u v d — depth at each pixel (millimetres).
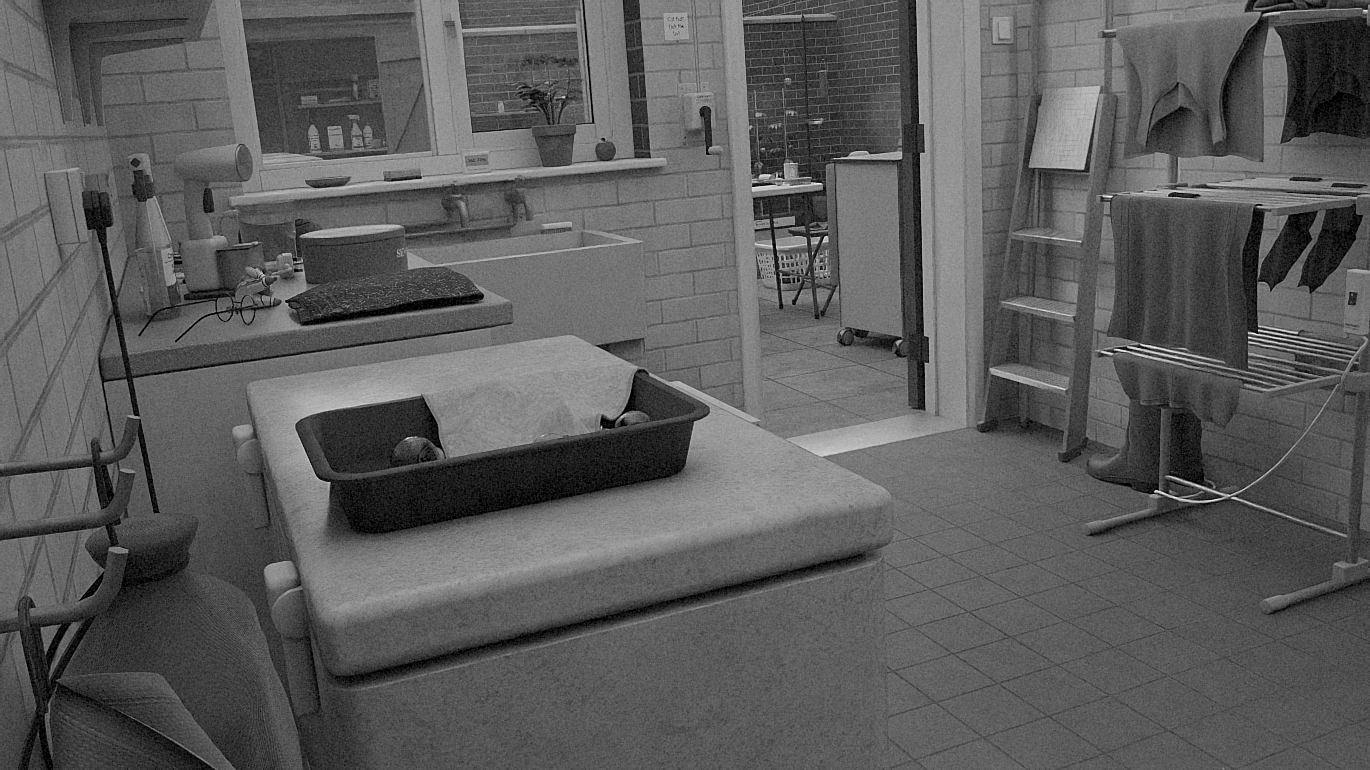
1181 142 2659
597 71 3545
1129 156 2794
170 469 1708
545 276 2957
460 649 916
